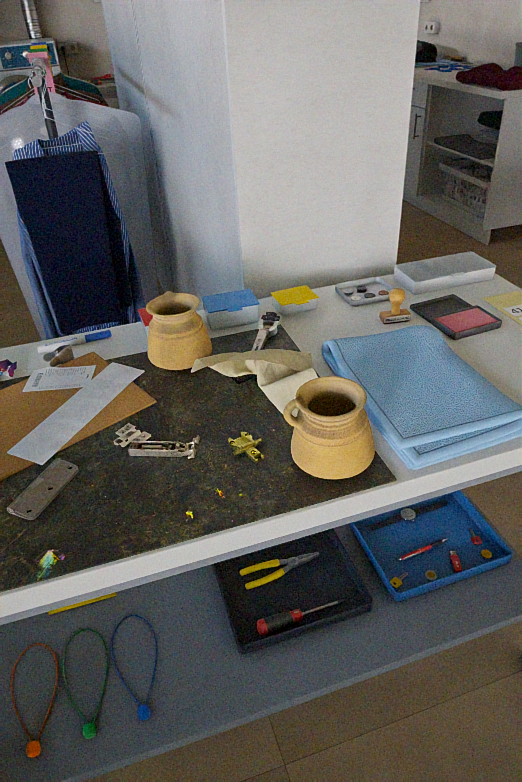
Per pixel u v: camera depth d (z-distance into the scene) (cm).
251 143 107.5
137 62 207.6
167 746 99.3
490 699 131.1
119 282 182.4
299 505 70.8
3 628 119.1
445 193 395.3
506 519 175.2
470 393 85.2
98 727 101.8
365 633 114.8
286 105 105.6
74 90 236.4
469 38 418.8
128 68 237.2
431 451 75.7
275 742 125.8
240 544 70.0
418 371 90.9
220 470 76.7
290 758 122.9
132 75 229.5
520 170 335.3
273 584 125.1
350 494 72.4
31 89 231.2
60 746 99.3
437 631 114.3
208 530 68.2
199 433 83.3
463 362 93.1
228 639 115.1
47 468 76.7
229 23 95.1
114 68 294.1
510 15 376.0
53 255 167.6
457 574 121.4
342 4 99.0
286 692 105.7
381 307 113.7
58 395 92.2
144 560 66.1
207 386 93.1
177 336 92.6
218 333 108.0
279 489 73.2
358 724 128.1
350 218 123.0
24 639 116.8
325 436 69.7
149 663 111.5
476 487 187.0
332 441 69.6
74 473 76.7
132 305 201.2
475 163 385.8
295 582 125.2
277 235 119.8
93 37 447.4
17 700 106.4
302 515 70.7
